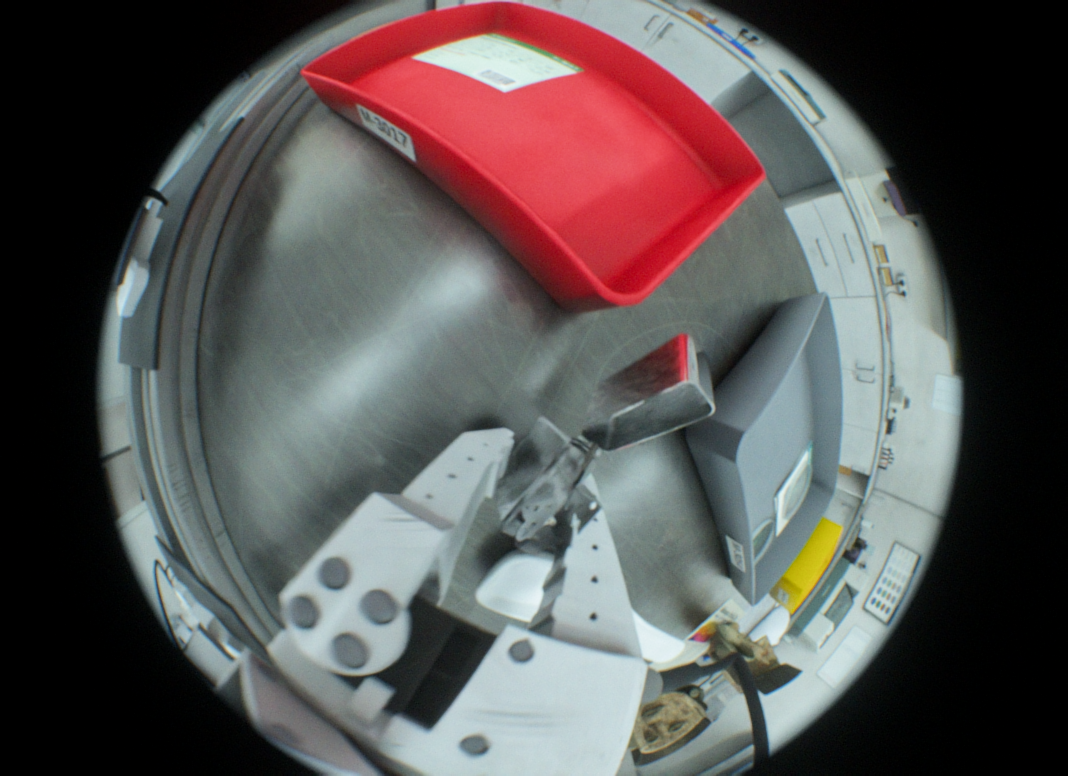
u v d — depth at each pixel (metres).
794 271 0.141
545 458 0.083
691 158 0.105
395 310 0.098
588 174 0.098
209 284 0.066
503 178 0.093
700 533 0.150
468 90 0.077
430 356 0.103
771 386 0.091
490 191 0.061
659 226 0.108
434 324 0.102
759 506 0.159
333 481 0.101
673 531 0.143
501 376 0.110
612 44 0.050
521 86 0.081
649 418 0.071
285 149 0.061
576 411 0.118
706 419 0.113
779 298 0.138
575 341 0.113
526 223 0.064
